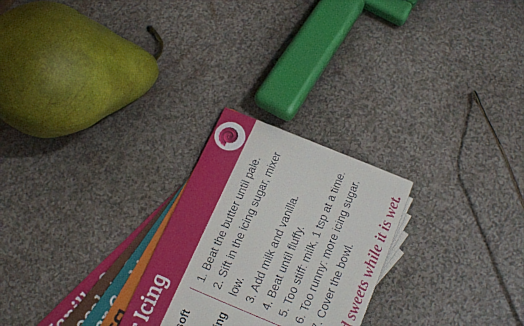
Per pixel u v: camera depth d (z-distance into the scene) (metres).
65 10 0.350
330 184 0.375
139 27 0.409
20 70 0.327
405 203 0.372
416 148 0.388
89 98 0.341
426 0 0.425
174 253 0.357
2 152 0.376
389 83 0.402
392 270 0.362
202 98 0.393
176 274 0.353
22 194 0.368
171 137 0.384
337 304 0.351
